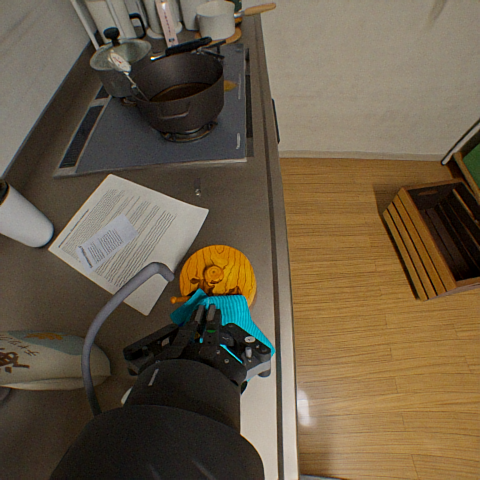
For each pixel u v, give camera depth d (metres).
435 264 0.993
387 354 1.078
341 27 0.936
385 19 0.911
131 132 0.584
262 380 0.340
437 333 1.094
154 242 0.451
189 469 0.077
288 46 1.012
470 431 0.922
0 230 0.380
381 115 1.307
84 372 0.137
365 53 1.020
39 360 0.237
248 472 0.090
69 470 0.078
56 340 0.296
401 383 1.016
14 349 0.234
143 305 0.401
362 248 1.327
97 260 0.443
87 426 0.099
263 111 0.593
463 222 1.155
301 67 1.097
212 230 0.454
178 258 0.434
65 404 0.337
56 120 0.652
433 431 0.927
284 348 0.353
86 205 0.504
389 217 1.292
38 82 0.600
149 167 0.532
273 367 0.347
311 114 1.343
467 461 0.885
